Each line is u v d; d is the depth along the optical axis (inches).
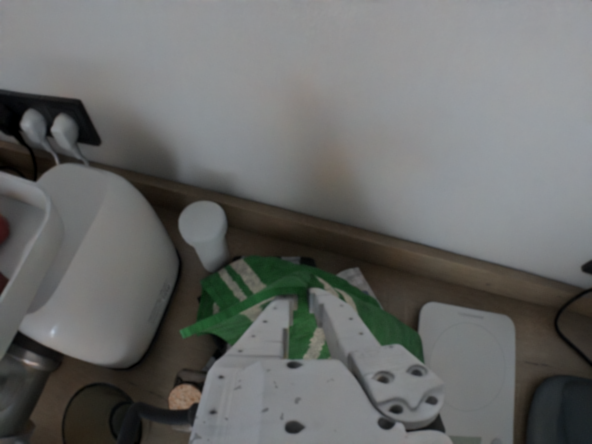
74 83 12.36
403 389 2.91
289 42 9.06
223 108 12.07
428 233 15.55
